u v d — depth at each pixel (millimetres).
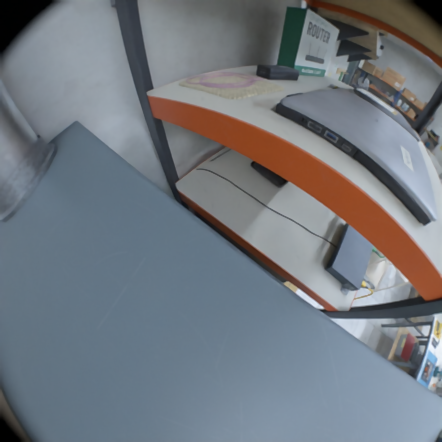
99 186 87
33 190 87
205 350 55
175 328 58
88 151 106
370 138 127
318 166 133
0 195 54
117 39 102
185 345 55
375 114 187
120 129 243
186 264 69
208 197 432
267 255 372
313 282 348
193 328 59
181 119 199
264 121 150
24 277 55
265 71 227
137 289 63
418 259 103
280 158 156
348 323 1384
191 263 70
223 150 520
